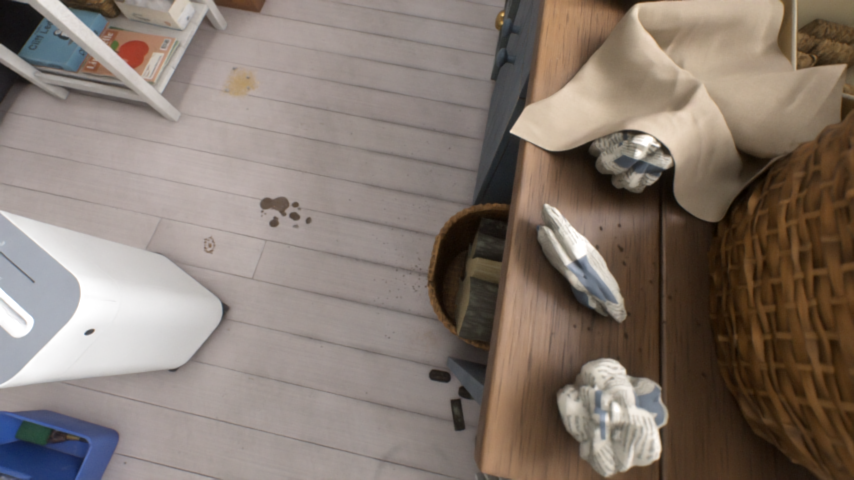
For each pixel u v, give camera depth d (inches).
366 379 38.97
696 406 9.90
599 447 7.96
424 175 47.04
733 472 9.40
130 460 36.19
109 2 48.34
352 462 36.44
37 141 47.76
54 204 44.92
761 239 9.13
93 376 28.12
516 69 25.55
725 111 11.26
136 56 45.96
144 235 43.81
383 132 49.05
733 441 9.64
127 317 27.27
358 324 40.82
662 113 10.60
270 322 40.74
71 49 44.93
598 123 12.49
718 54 12.58
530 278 11.00
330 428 37.40
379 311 41.32
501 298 10.97
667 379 10.12
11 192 45.35
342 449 36.80
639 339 10.46
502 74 37.17
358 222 44.79
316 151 47.94
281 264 42.91
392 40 54.29
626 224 11.62
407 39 54.40
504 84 32.51
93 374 27.71
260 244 43.67
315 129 49.03
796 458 8.66
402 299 41.80
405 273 42.80
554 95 12.73
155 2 47.91
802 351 7.62
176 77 51.47
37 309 23.28
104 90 45.50
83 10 47.02
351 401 38.25
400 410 38.05
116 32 47.18
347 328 40.66
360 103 50.53
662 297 10.92
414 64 52.89
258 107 50.04
